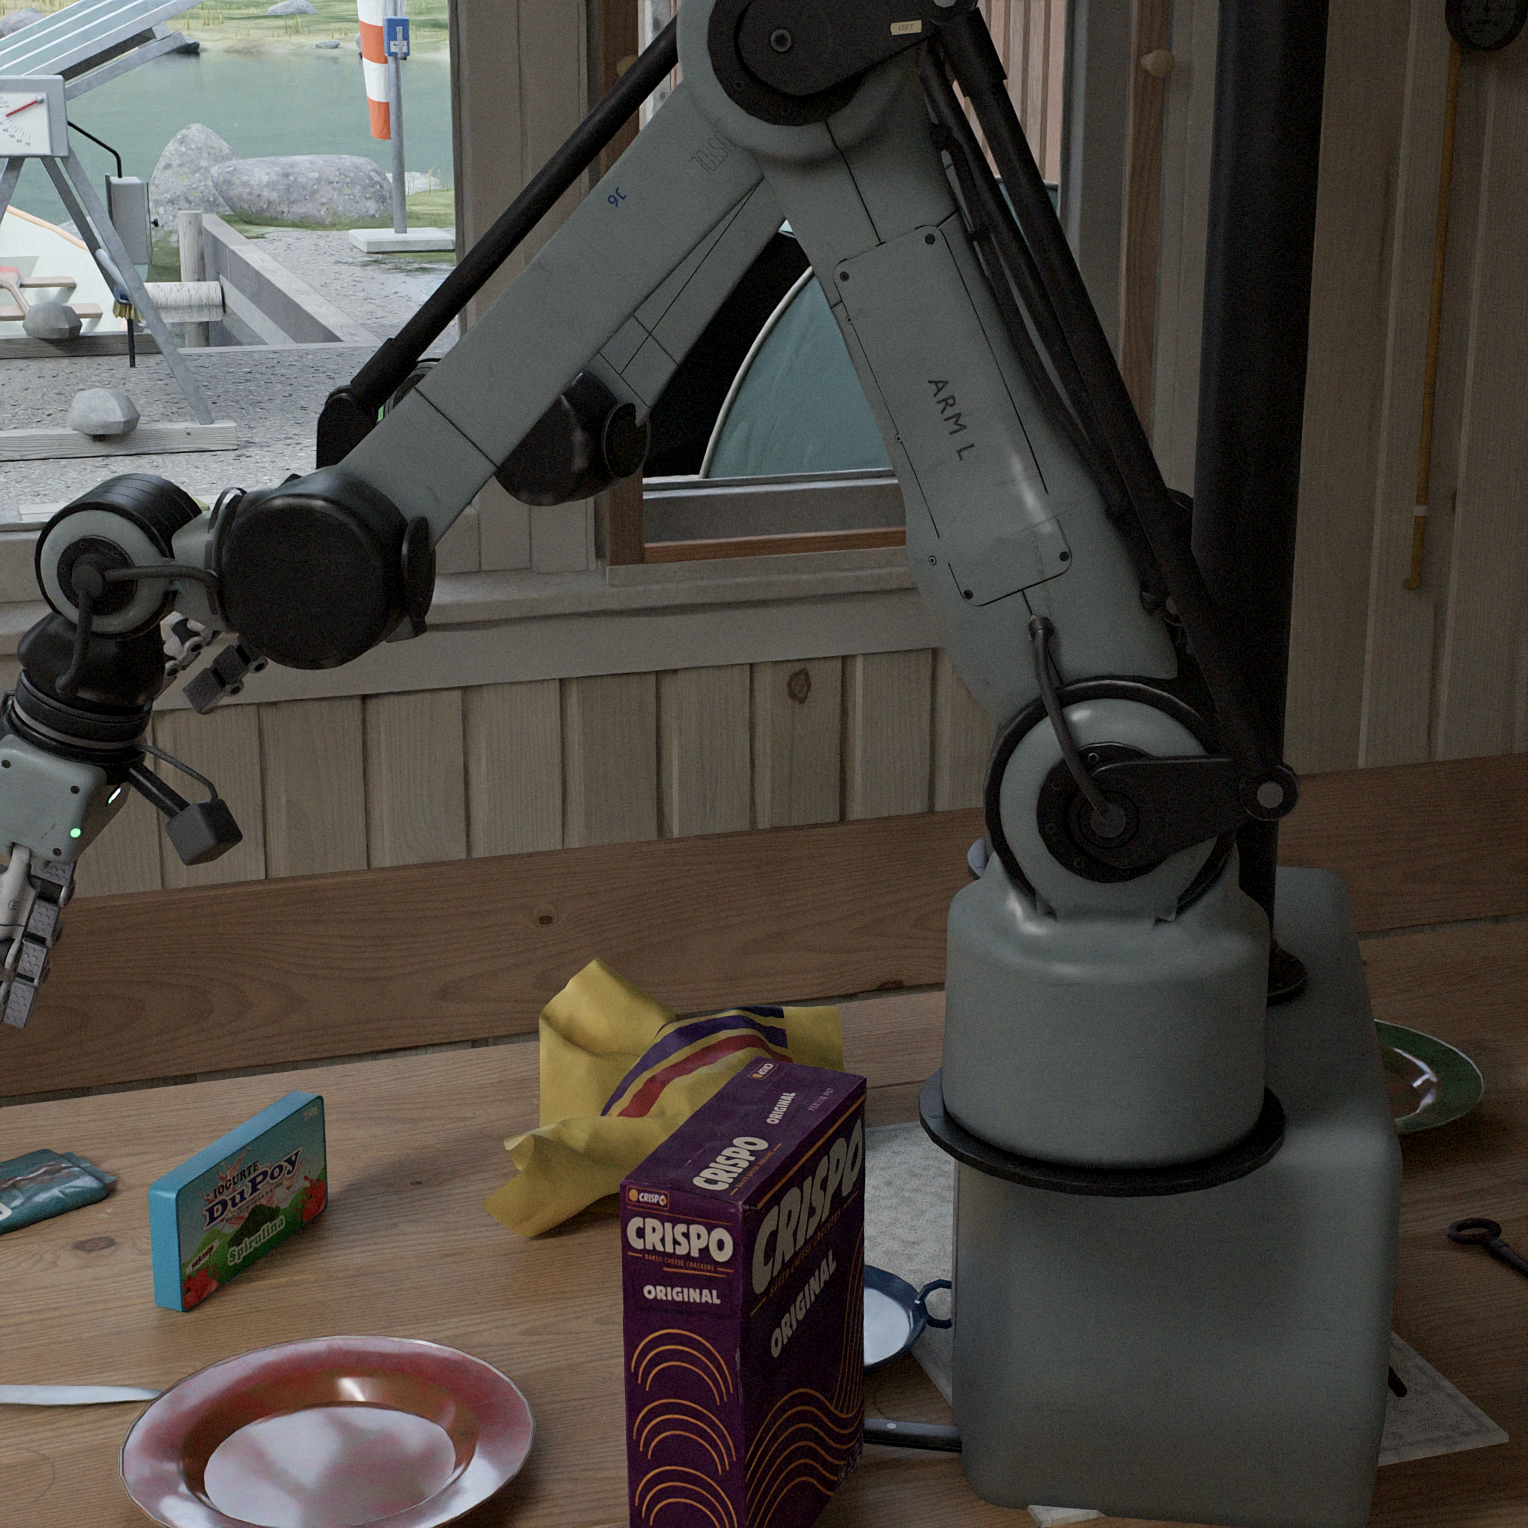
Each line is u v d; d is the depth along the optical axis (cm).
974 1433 137.9
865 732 242.4
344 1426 144.1
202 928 225.6
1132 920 120.8
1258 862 140.9
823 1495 134.7
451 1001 234.3
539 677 230.5
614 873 235.9
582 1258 163.1
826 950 244.4
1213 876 120.4
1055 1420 132.2
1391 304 248.2
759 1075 136.1
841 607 237.6
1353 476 251.1
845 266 116.9
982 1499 138.4
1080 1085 120.8
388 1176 173.7
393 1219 168.0
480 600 225.7
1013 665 119.7
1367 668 257.5
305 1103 165.5
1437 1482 140.3
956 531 118.6
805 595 234.7
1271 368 133.6
